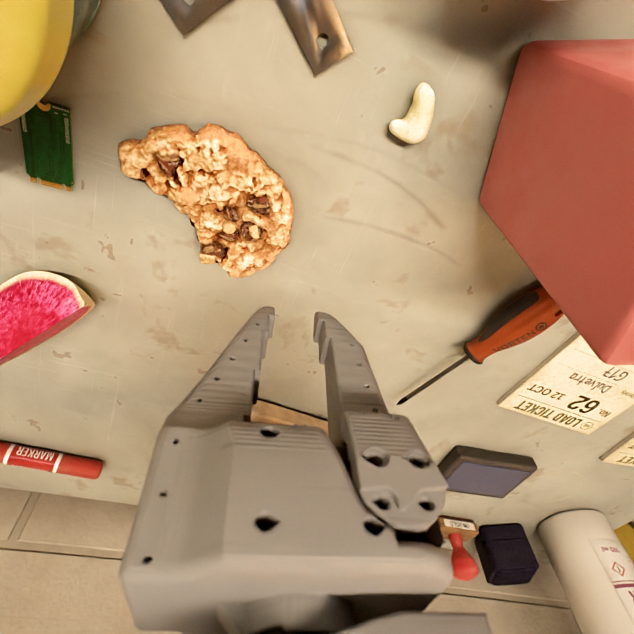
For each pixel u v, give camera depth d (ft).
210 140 0.655
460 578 1.469
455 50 0.628
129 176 0.683
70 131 0.671
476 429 1.242
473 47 0.626
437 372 1.076
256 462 0.293
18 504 1.388
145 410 1.128
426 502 0.304
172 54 0.617
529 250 0.603
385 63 0.634
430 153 0.723
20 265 0.831
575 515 1.568
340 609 0.276
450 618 0.266
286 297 0.906
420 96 0.632
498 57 0.636
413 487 0.298
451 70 0.644
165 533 0.273
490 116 0.688
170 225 0.789
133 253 0.823
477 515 1.598
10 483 1.330
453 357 1.044
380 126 0.691
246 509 0.267
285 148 0.708
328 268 0.863
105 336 0.956
